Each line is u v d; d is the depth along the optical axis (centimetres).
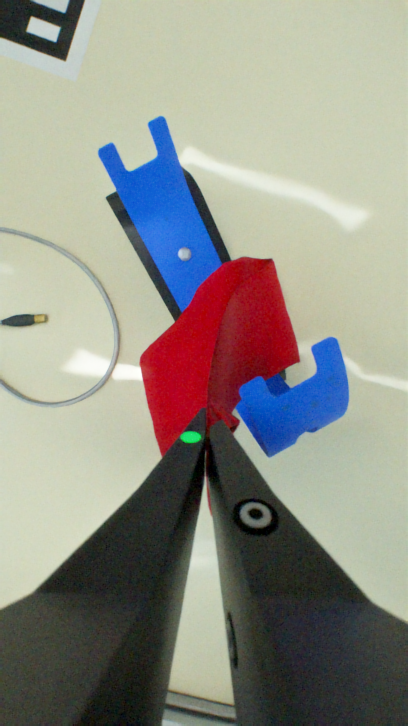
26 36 21.1
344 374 10.4
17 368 21.7
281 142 21.9
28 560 22.0
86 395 21.5
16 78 21.2
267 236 22.0
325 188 22.1
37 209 21.4
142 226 17.2
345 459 22.7
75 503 22.1
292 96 21.8
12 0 21.0
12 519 21.9
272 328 19.4
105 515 22.1
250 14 21.6
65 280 21.6
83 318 21.7
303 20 21.7
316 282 22.2
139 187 15.9
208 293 19.0
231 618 6.0
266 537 5.1
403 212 22.3
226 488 6.2
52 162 21.4
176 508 5.7
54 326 21.7
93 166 21.5
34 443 21.8
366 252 22.3
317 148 22.0
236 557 5.1
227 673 22.8
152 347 20.3
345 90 22.0
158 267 18.2
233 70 21.7
